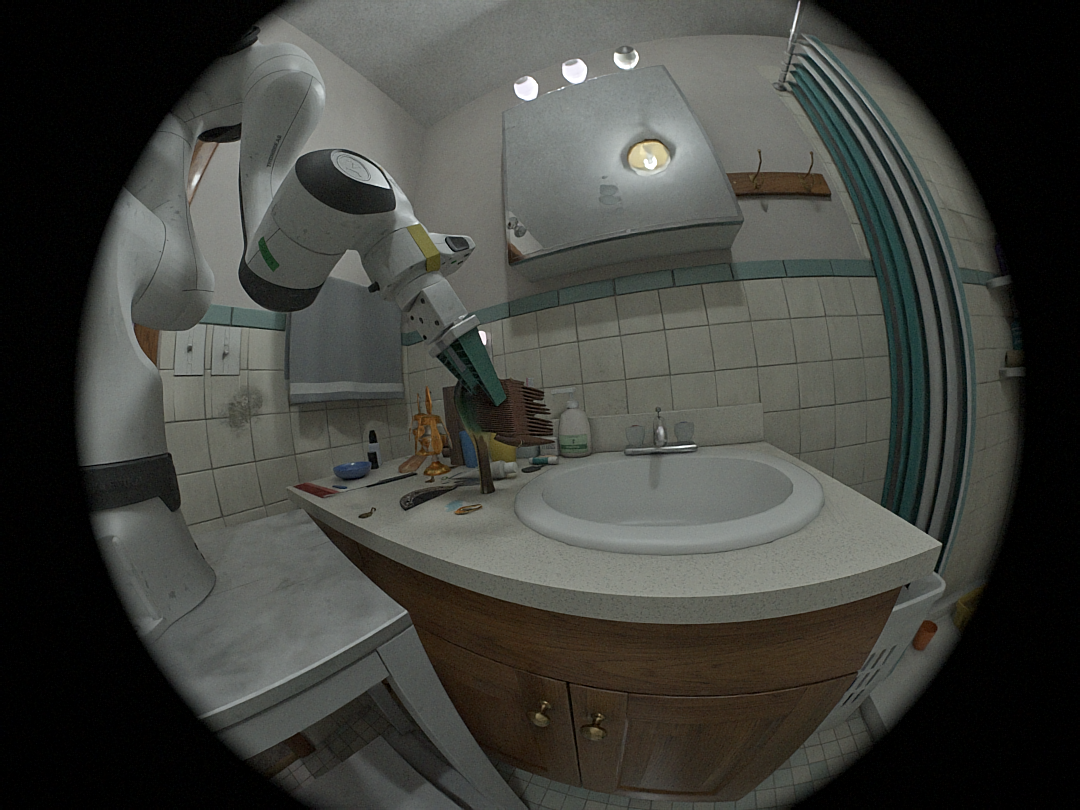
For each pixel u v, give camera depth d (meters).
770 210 0.471
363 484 0.483
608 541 0.230
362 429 0.716
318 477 0.558
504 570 0.211
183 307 0.121
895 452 0.353
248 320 0.394
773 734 0.109
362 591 0.171
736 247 0.521
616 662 0.187
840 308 0.423
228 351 0.351
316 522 0.404
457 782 0.201
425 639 0.294
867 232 0.341
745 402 0.539
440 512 0.348
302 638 0.100
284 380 0.473
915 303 0.253
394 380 0.771
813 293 0.451
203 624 0.061
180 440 0.238
